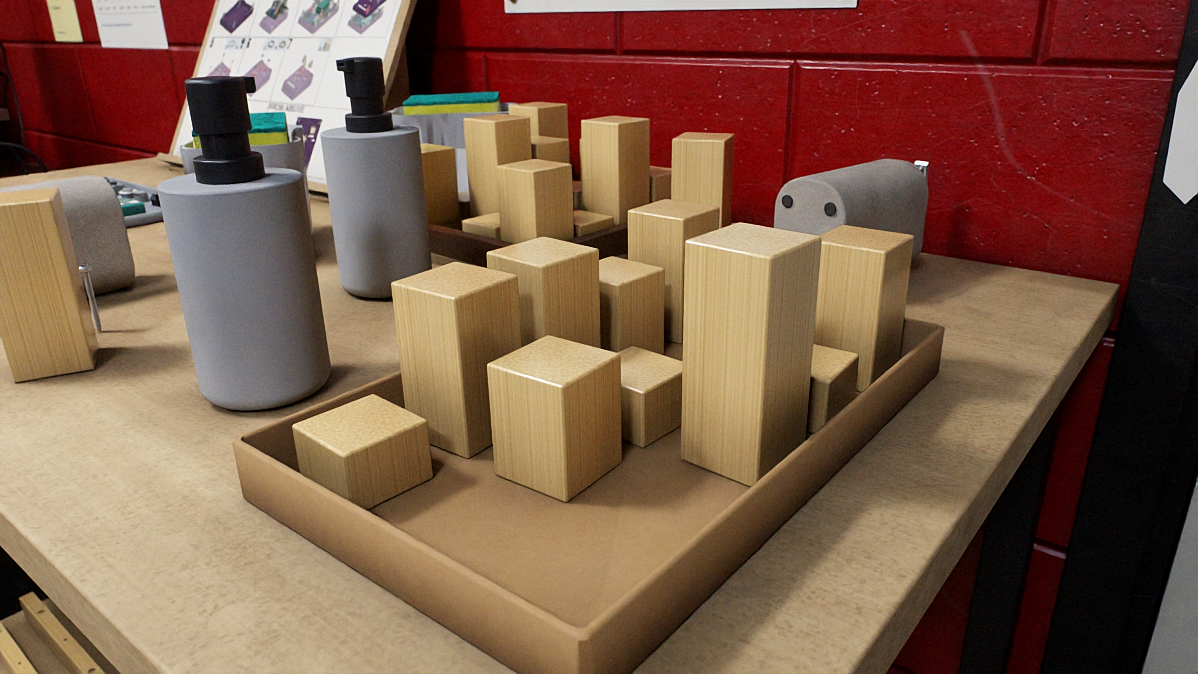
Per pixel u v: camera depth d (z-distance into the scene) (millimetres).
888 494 361
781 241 341
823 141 755
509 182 632
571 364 351
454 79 1032
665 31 824
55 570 324
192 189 402
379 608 296
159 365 507
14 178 1127
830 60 729
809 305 354
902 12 679
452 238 679
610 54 874
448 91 1045
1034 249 669
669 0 809
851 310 437
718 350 350
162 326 572
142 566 321
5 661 1090
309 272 442
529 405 345
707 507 347
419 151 606
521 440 355
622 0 842
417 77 1074
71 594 319
